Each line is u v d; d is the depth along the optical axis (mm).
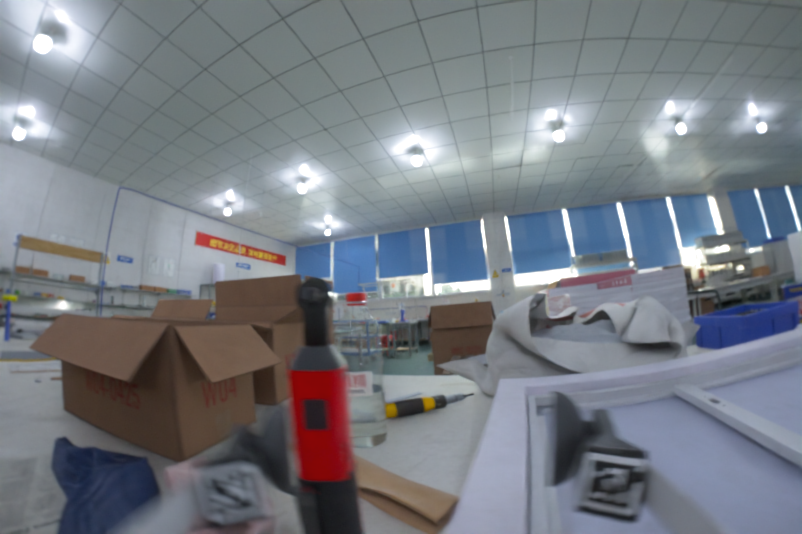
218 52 2223
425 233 8750
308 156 4565
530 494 190
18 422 214
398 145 4479
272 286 1041
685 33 1760
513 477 199
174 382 336
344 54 2596
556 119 3748
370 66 2804
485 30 2330
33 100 1635
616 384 413
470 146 4576
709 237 5270
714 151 3915
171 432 315
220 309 1102
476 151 4736
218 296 1115
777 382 213
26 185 2374
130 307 4399
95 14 1229
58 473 152
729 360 316
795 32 1067
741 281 3571
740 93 2251
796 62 1356
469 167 5313
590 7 1855
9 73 1171
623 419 328
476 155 4870
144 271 4840
